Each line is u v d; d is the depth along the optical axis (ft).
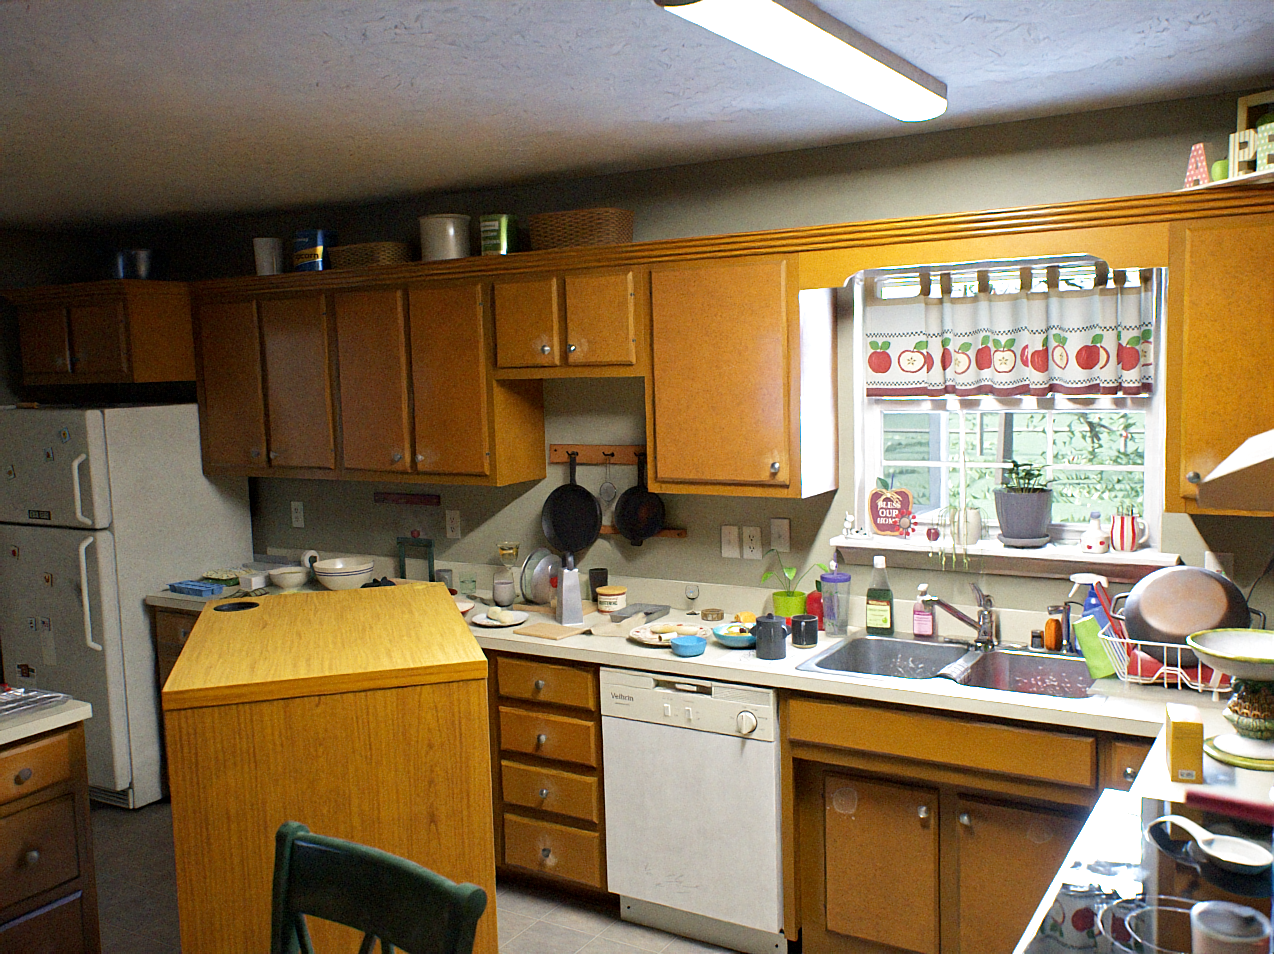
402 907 6.398
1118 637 10.528
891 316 12.195
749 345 11.893
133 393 18.815
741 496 13.323
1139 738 9.434
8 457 16.137
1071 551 11.310
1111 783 9.586
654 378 12.525
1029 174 11.327
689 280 12.171
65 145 11.195
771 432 11.870
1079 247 10.222
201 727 8.806
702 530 13.637
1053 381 11.628
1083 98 10.428
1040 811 10.162
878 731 10.525
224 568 16.529
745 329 11.897
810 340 11.887
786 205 12.658
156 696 16.124
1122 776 9.471
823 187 12.419
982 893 10.504
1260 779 7.988
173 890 13.608
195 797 8.845
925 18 7.734
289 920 6.877
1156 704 9.684
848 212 12.306
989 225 10.505
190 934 8.934
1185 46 8.729
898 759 10.525
